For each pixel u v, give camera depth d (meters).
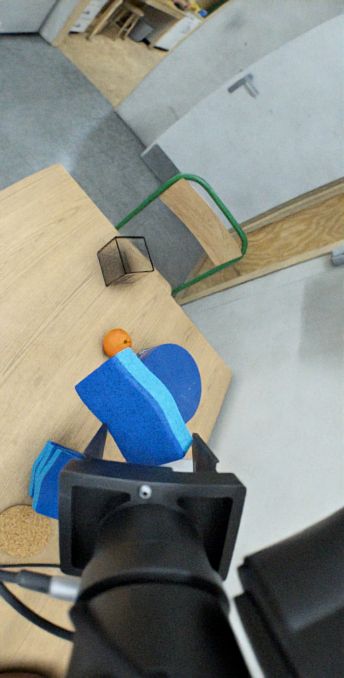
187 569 0.068
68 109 1.386
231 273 2.392
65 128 1.352
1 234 0.387
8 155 1.065
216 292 1.324
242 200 1.801
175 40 2.570
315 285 0.844
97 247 0.533
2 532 0.282
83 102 1.492
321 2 0.625
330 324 0.678
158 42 2.430
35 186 0.445
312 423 0.515
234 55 1.126
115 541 0.087
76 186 0.517
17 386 0.371
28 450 0.359
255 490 0.486
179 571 0.066
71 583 0.069
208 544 0.128
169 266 1.799
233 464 0.572
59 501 0.110
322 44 0.781
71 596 0.064
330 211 1.664
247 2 0.797
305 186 1.517
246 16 0.880
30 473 0.350
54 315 0.441
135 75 2.060
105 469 0.125
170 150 1.699
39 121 1.215
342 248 0.807
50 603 0.285
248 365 0.796
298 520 0.380
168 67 1.325
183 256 1.932
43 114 1.239
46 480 0.301
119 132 1.707
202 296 1.387
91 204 0.539
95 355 0.486
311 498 0.396
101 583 0.062
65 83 1.389
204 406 0.673
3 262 0.386
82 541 0.120
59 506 0.110
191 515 0.117
